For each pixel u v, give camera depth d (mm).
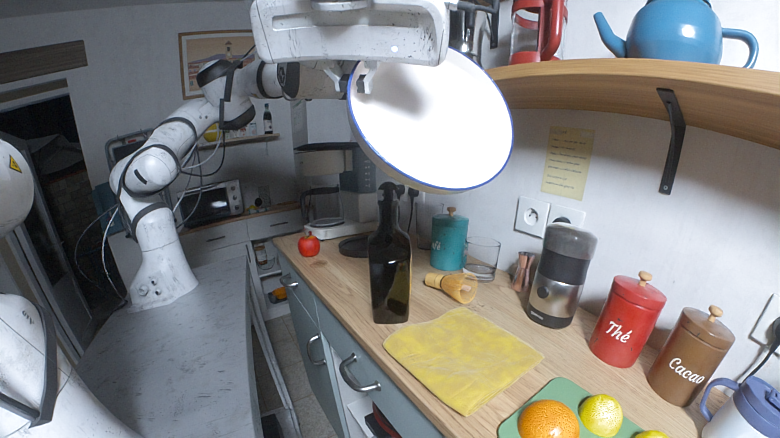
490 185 647
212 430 290
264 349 1035
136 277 513
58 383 135
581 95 309
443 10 140
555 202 528
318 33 164
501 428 296
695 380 292
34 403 109
